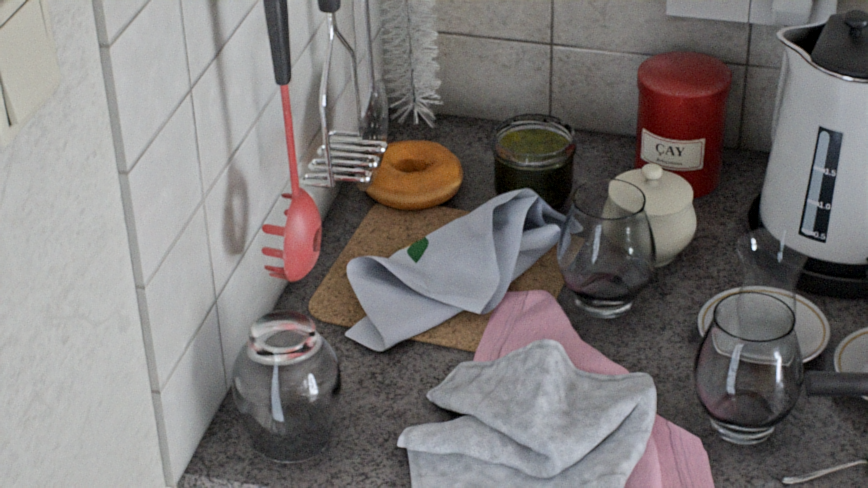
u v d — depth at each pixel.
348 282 1.566
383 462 1.368
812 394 1.270
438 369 1.464
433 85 1.799
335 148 1.470
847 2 1.626
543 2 1.709
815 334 1.474
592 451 1.338
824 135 1.476
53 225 1.089
